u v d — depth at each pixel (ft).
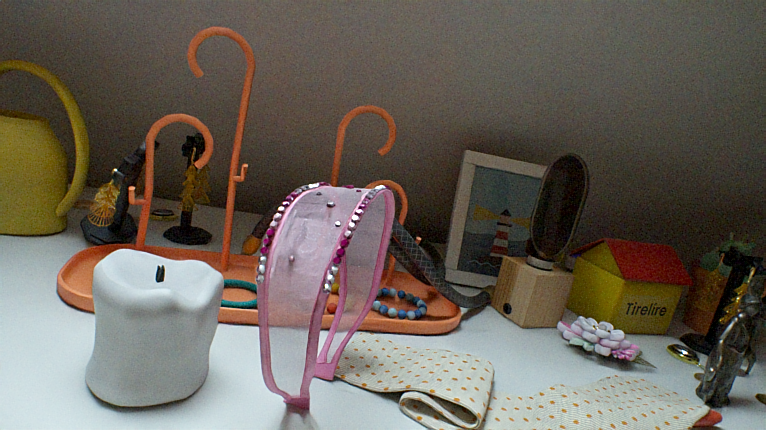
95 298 0.899
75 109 1.565
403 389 1.103
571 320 1.868
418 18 1.733
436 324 1.483
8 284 1.268
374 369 1.216
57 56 1.871
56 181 1.607
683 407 1.246
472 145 2.198
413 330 1.464
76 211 1.922
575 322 1.682
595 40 1.784
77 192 1.625
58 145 1.620
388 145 1.627
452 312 1.665
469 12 1.712
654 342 1.817
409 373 1.178
